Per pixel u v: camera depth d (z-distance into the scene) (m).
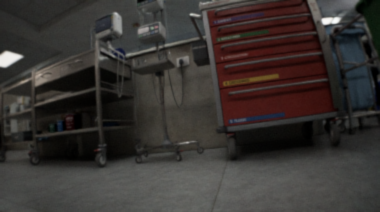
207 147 1.619
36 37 3.247
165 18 3.579
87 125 1.682
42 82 1.433
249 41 0.944
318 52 0.845
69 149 1.931
